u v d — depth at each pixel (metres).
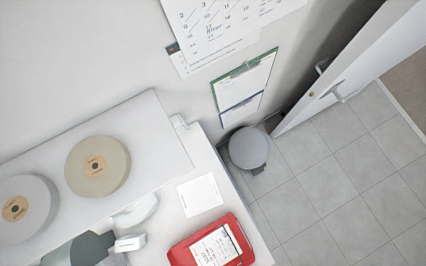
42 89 0.366
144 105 0.517
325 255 1.621
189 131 0.930
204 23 0.416
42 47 0.302
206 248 0.821
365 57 0.608
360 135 1.816
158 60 0.454
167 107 0.676
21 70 0.317
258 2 0.443
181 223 0.849
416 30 0.648
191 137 0.924
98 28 0.319
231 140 1.454
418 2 0.382
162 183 0.477
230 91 0.812
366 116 1.852
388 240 1.639
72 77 0.375
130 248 0.764
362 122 1.841
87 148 0.472
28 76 0.331
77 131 0.505
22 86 0.342
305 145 1.804
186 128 0.819
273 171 1.761
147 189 0.474
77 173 0.460
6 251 0.452
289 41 0.711
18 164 0.491
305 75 1.243
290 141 1.813
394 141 1.801
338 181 1.737
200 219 0.852
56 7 0.267
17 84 0.334
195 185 0.879
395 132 1.818
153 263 0.820
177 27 0.389
